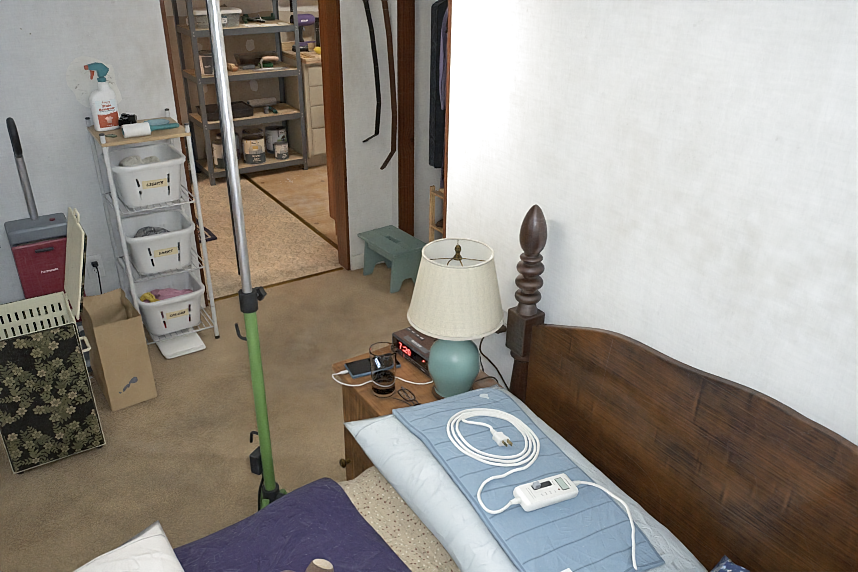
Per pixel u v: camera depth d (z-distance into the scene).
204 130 5.166
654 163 1.398
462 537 1.304
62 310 2.631
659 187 1.402
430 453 1.444
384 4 3.471
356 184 3.865
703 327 1.393
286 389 3.009
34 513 2.358
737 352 1.340
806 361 1.224
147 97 3.102
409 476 1.426
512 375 1.870
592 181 1.554
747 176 1.234
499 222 1.879
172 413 2.851
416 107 3.883
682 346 1.450
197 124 5.282
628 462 1.584
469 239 1.833
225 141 1.421
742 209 1.258
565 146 1.599
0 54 2.747
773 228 1.216
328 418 2.835
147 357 2.859
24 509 2.373
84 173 3.082
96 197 3.149
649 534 1.385
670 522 1.516
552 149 1.637
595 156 1.528
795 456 1.217
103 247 3.251
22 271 2.890
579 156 1.569
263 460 1.794
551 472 1.443
